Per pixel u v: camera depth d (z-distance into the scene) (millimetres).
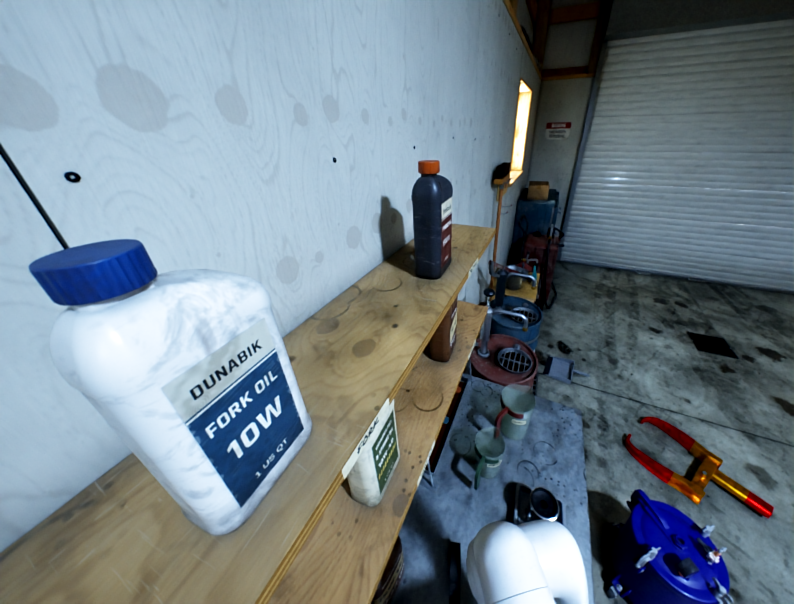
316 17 389
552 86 3525
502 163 1957
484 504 828
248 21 311
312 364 374
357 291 541
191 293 168
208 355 175
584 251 4137
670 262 3755
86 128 217
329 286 507
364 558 418
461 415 1086
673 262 3741
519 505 820
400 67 600
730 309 3131
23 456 215
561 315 3094
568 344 2683
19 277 200
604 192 3733
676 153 3286
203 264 310
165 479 181
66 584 195
